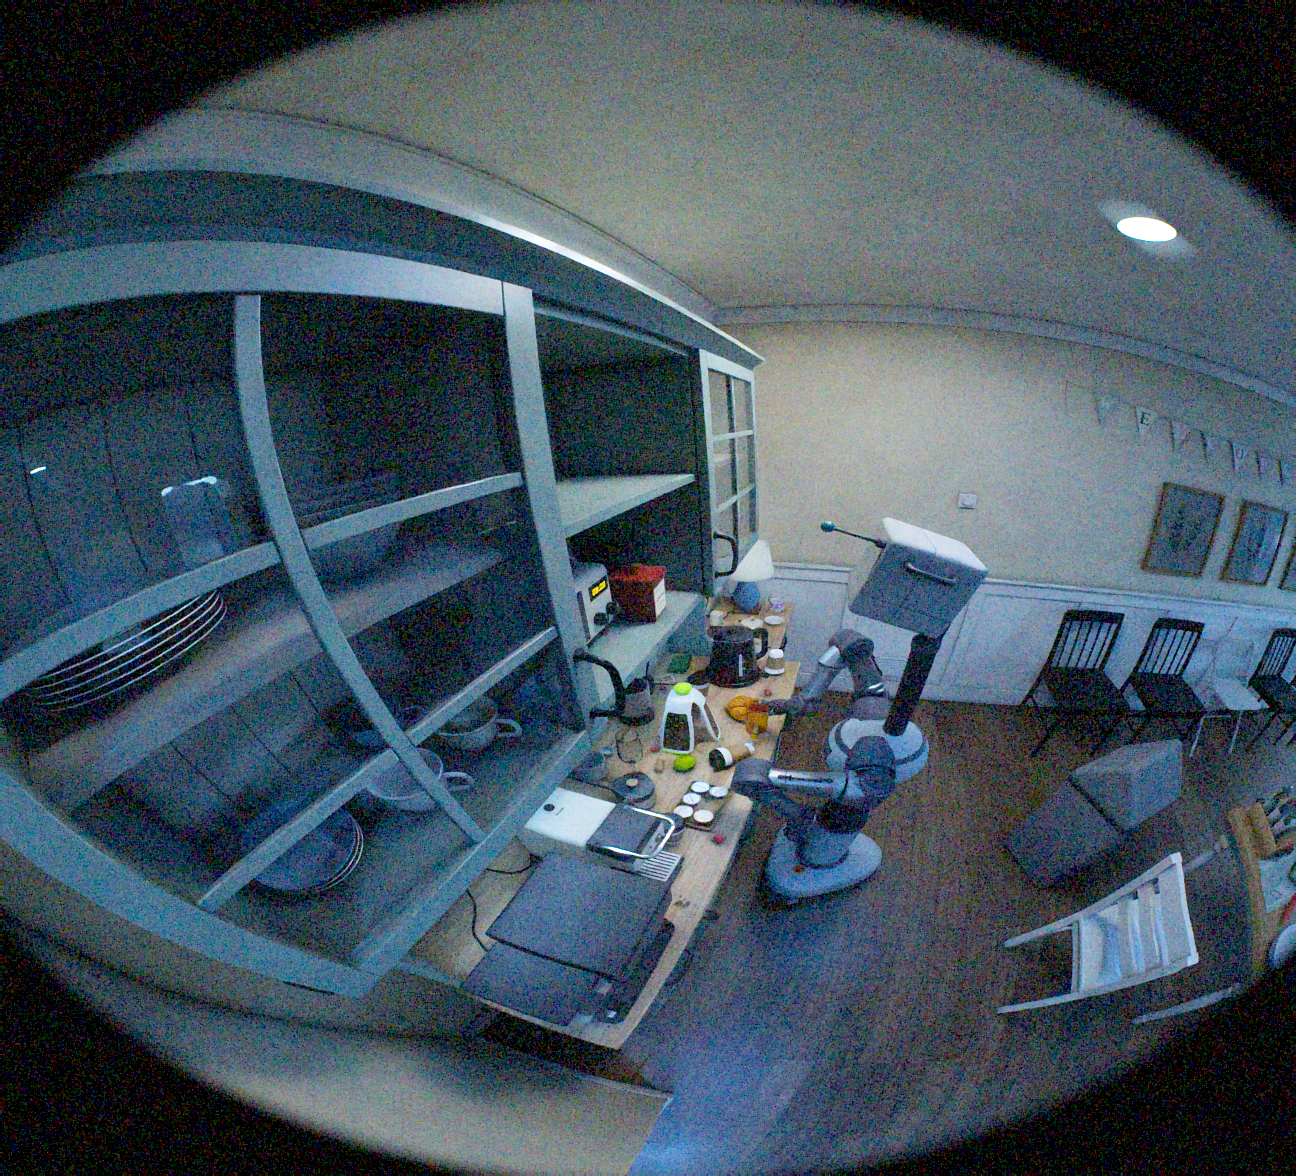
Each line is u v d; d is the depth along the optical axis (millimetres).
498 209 548
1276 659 1263
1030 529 1793
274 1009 219
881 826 1603
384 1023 401
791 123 284
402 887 302
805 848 1270
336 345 333
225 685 193
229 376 314
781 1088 392
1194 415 1105
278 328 230
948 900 1133
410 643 616
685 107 255
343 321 265
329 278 158
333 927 234
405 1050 320
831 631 2467
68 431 170
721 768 1118
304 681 477
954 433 1720
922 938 984
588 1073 507
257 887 256
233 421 342
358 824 377
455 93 152
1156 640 1632
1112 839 805
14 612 145
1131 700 1906
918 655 805
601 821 723
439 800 310
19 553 149
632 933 424
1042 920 873
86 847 63
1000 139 180
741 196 600
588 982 339
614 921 445
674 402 787
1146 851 963
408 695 635
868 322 1581
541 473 390
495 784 457
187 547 328
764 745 1194
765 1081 439
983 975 716
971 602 2076
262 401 162
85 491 208
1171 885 366
